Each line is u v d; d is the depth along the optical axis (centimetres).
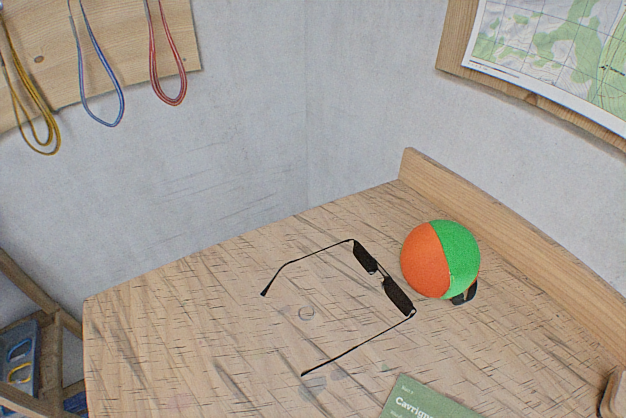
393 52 43.9
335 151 74.6
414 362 28.0
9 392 33.7
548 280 34.3
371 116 56.4
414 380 26.0
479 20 28.0
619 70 18.2
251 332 29.4
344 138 68.4
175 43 46.8
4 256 46.3
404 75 44.4
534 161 32.2
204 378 25.3
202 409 23.2
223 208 85.0
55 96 38.1
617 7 15.1
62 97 39.1
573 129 26.2
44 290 60.8
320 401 24.7
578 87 22.5
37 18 26.8
